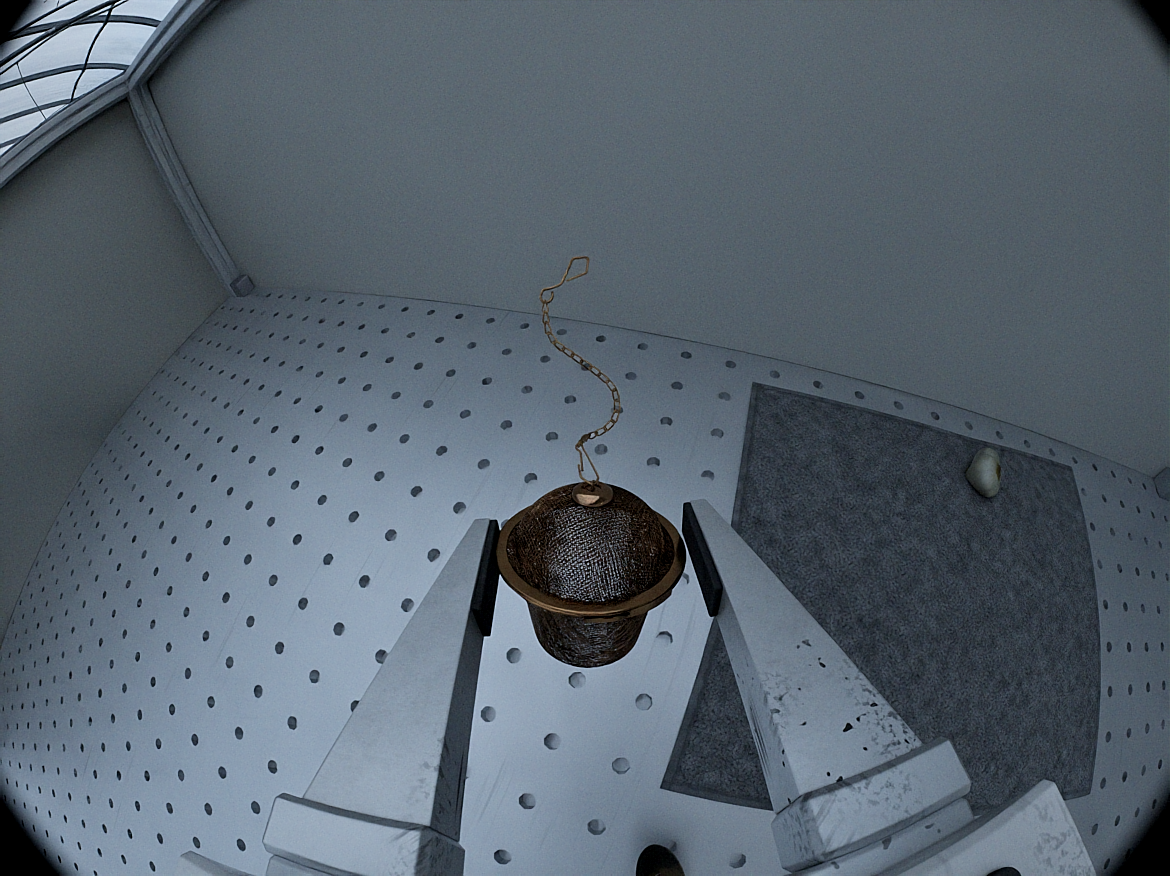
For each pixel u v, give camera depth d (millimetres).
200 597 315
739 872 170
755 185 316
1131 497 258
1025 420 347
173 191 500
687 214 363
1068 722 153
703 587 96
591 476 382
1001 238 238
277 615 308
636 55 260
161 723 220
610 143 331
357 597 321
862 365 410
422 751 55
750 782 210
